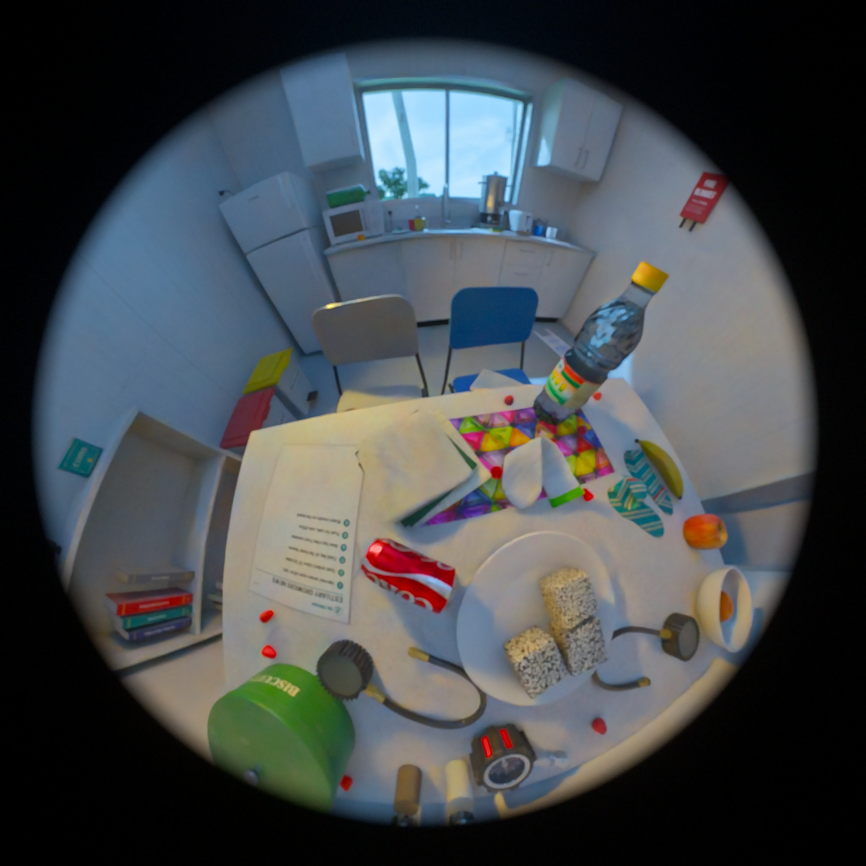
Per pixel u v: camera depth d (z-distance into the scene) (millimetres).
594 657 103
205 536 436
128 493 275
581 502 248
